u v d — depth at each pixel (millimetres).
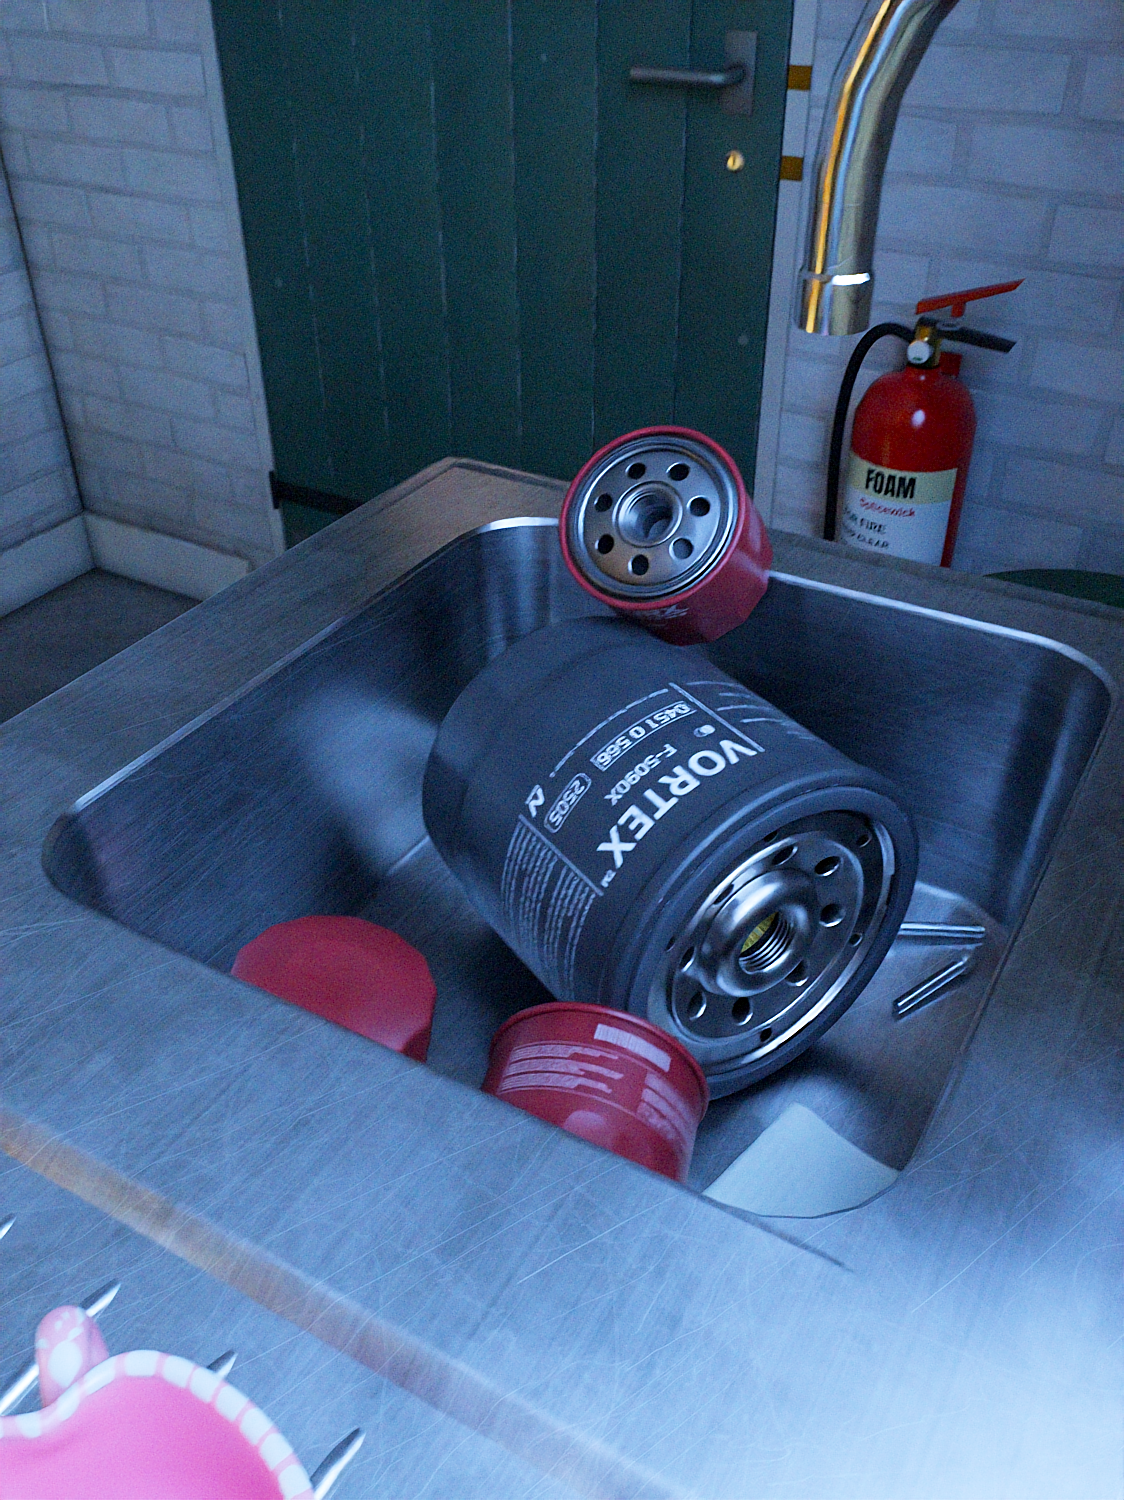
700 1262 391
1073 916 512
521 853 622
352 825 757
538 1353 369
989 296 1484
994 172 1517
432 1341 372
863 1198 610
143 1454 307
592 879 583
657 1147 537
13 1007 478
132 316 2337
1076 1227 400
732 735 600
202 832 649
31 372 2481
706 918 594
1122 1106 437
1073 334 1563
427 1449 354
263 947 614
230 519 2475
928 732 740
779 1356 367
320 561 762
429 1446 354
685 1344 370
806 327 447
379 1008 593
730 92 1618
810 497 1844
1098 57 1410
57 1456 293
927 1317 376
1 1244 406
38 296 2433
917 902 777
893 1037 692
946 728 734
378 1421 360
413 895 786
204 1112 438
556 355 1936
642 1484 340
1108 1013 471
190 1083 448
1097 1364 365
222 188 2091
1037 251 1537
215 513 2488
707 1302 381
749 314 1753
